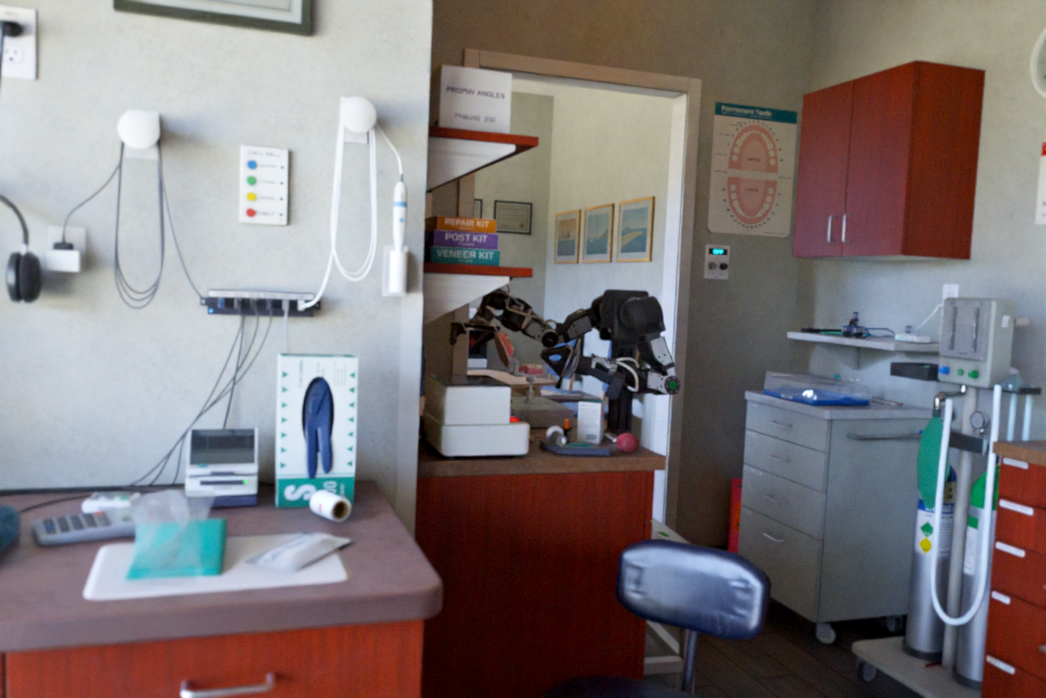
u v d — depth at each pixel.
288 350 1.522
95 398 1.501
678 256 3.777
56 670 0.981
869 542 3.123
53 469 1.490
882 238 3.038
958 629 2.678
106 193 1.480
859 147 3.159
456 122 1.778
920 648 2.751
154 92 1.490
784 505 3.247
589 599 1.899
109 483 1.519
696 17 3.711
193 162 1.519
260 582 1.086
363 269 1.627
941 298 3.169
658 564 1.738
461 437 1.787
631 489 1.909
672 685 2.760
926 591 2.735
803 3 3.869
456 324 2.727
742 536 3.509
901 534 3.166
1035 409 2.790
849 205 3.204
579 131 6.545
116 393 1.511
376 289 1.637
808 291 3.903
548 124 7.092
